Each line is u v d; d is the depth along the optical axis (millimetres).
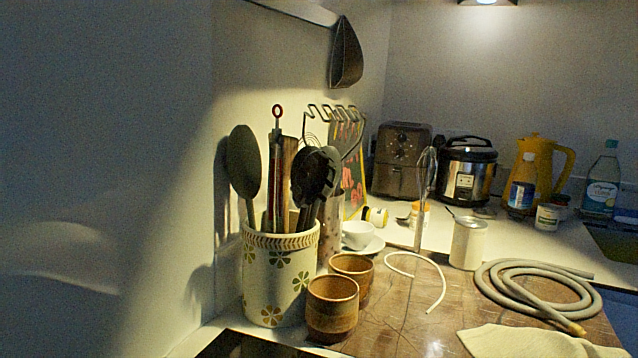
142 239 546
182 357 625
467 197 1430
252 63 744
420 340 699
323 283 729
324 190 706
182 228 618
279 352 643
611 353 692
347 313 662
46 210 419
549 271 959
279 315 700
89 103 445
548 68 1491
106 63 457
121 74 478
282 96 869
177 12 545
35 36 388
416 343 690
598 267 1046
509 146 1590
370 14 1369
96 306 493
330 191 716
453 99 1619
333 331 661
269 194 714
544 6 1454
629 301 982
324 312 655
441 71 1611
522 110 1548
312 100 1021
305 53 945
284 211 759
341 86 1104
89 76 441
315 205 719
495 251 1099
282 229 740
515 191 1325
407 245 1095
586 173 1525
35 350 435
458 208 1446
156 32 517
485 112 1592
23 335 421
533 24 1476
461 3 1512
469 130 1625
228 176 690
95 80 448
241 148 663
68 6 412
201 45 598
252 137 668
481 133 1613
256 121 785
